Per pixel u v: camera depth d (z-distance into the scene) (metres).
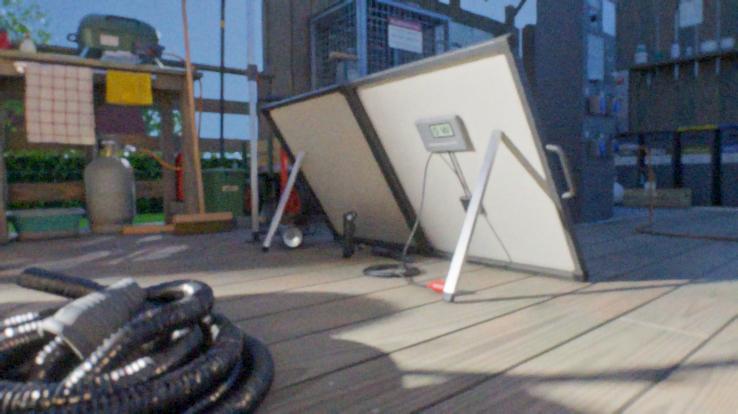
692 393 0.533
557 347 0.702
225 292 1.064
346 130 1.441
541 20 2.440
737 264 1.277
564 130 2.375
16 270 1.340
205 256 1.569
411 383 0.583
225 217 2.267
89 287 0.691
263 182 3.009
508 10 5.122
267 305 0.953
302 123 1.599
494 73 0.948
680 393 0.534
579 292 1.016
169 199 2.685
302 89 3.425
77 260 1.503
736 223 2.306
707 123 3.760
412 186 1.378
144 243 1.900
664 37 3.977
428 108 1.139
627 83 4.225
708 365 0.609
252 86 1.871
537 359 0.651
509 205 1.146
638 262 1.340
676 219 2.561
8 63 1.866
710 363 0.616
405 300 0.979
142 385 0.460
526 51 5.077
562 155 0.939
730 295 0.956
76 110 1.955
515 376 0.598
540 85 2.469
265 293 1.055
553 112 2.418
